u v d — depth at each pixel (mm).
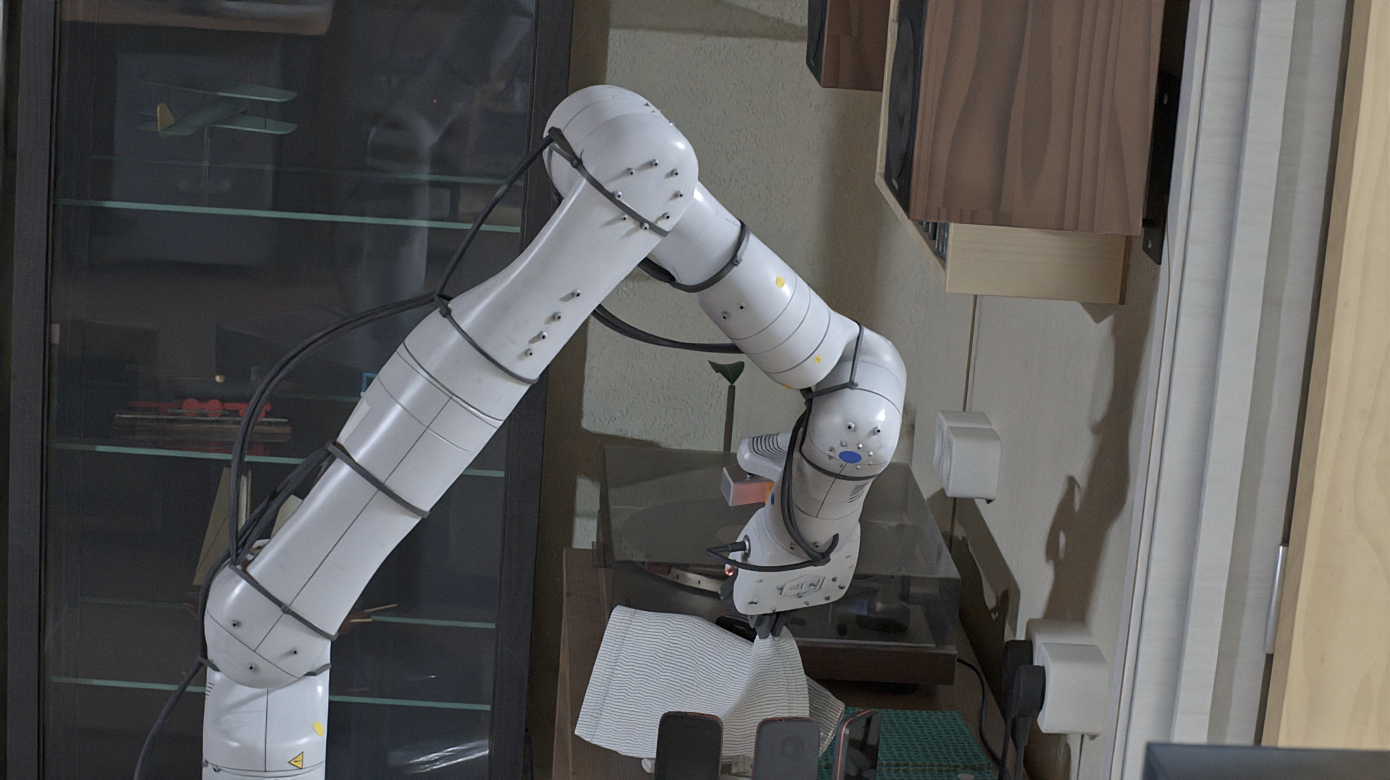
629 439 3612
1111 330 2496
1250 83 2200
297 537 2059
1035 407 2827
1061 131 2232
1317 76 2208
